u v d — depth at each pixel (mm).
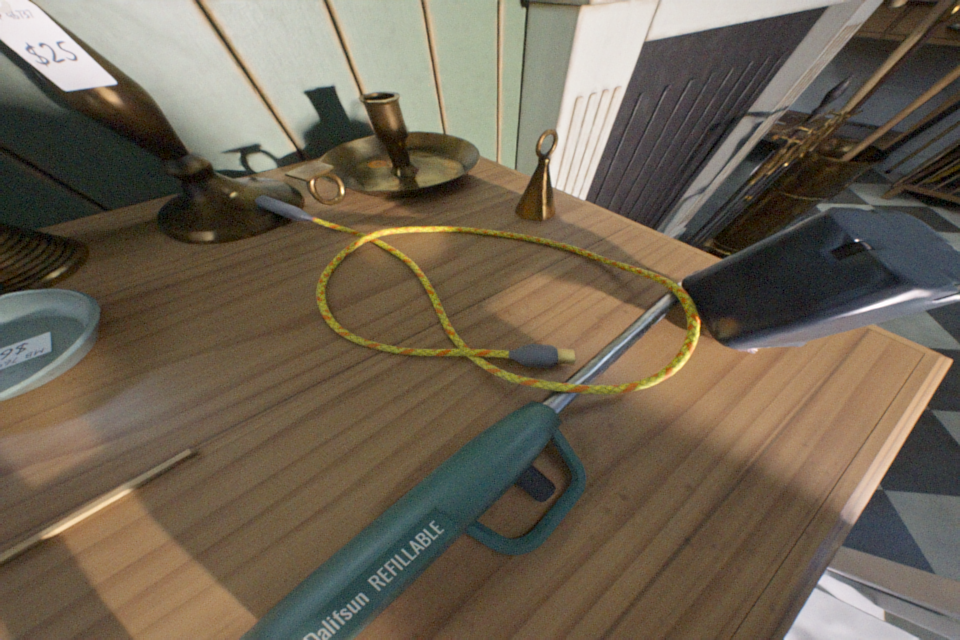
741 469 110
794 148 622
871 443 115
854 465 111
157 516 104
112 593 92
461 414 125
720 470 110
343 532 100
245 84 218
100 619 88
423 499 87
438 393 131
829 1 472
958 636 385
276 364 142
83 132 194
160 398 132
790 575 92
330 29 221
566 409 126
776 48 573
